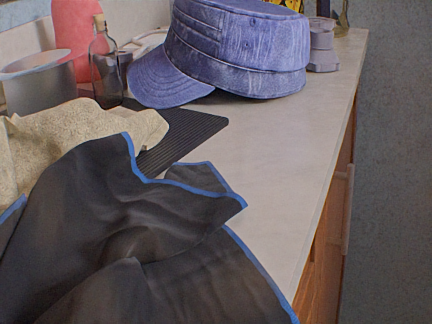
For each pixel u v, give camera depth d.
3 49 0.577
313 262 0.453
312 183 0.308
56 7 0.586
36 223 0.232
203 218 0.268
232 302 0.209
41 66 0.469
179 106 0.486
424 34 0.778
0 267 0.202
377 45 0.838
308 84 0.519
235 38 0.430
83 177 0.287
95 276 0.182
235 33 0.428
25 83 0.470
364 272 1.056
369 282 1.059
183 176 0.324
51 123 0.299
